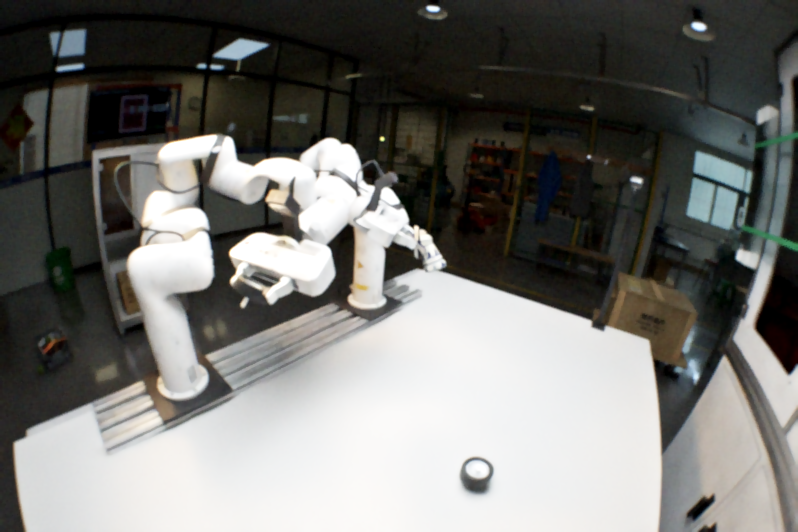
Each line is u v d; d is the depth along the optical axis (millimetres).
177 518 306
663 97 3522
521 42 3336
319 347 829
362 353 851
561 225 4132
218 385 586
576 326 1122
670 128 4996
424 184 5101
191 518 318
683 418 1460
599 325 1114
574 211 3723
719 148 4631
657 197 3200
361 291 1013
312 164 930
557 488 472
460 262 4059
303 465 487
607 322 2191
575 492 458
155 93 1455
